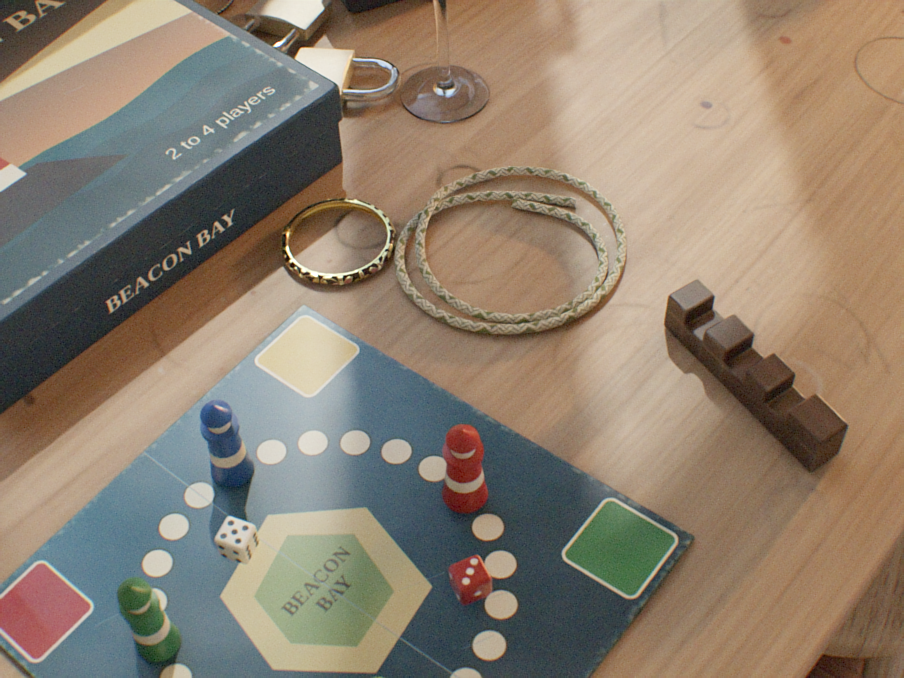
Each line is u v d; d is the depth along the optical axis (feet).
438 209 2.426
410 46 2.806
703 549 1.911
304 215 2.425
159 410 2.131
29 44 2.549
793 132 2.573
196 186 2.232
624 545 1.909
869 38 2.796
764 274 2.303
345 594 1.866
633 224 2.402
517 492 1.984
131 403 2.143
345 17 2.892
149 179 2.241
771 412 2.024
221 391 2.140
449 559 1.904
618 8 2.886
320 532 1.943
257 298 2.302
